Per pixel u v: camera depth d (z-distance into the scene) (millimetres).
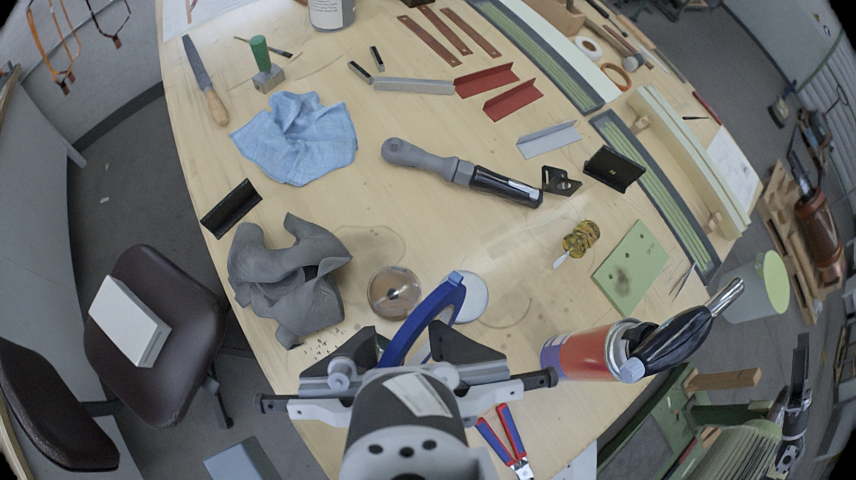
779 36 2721
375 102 564
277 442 1068
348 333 433
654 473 1040
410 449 116
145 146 1400
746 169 741
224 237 455
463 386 187
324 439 383
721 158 728
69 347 754
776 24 2637
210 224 428
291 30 614
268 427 1082
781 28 2582
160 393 648
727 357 1371
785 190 1675
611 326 316
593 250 516
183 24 606
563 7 723
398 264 473
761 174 1946
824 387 1360
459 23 666
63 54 830
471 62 627
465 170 493
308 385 187
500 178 499
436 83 591
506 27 758
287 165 496
